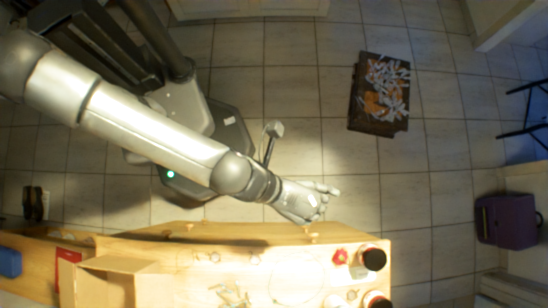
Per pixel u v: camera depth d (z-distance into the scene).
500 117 1.608
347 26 1.730
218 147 0.404
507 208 1.187
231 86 1.643
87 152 1.563
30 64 0.250
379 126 1.465
